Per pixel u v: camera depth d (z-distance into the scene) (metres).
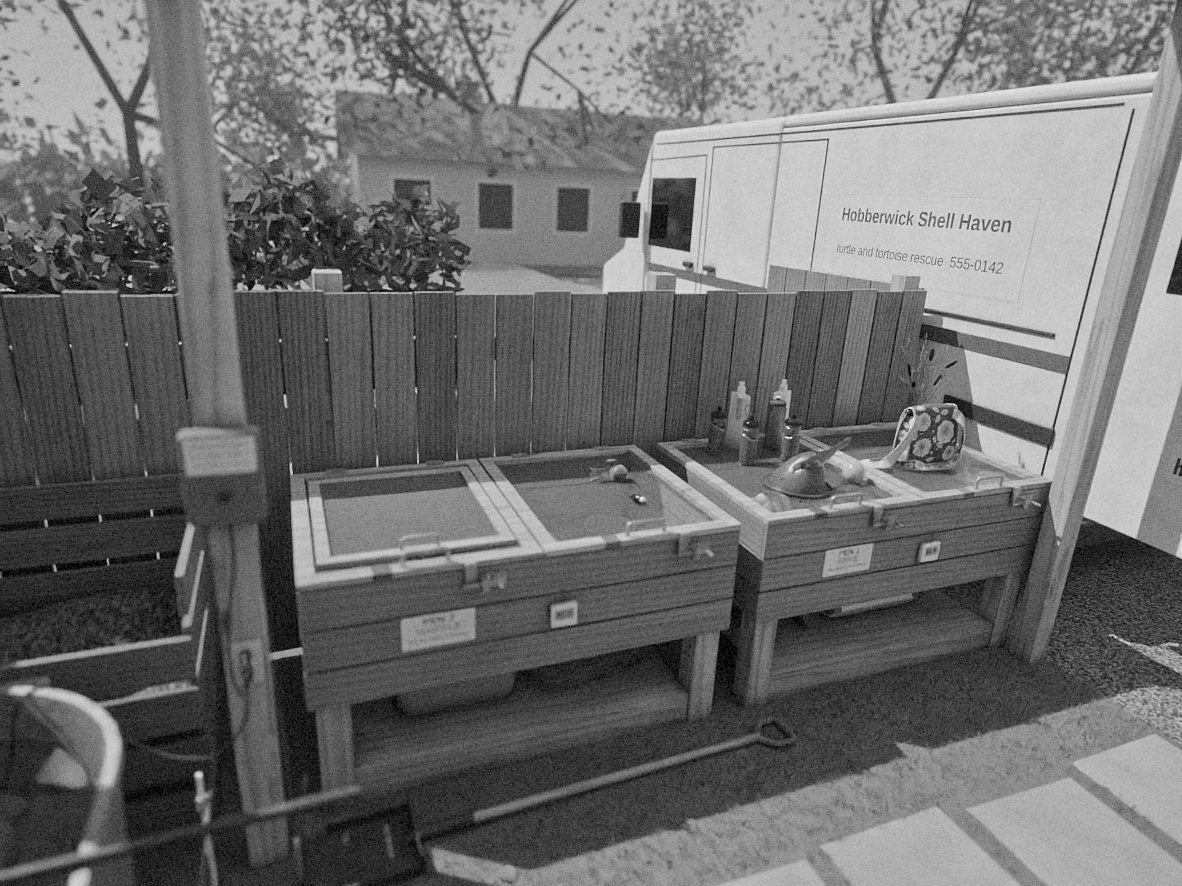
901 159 3.733
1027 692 2.824
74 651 2.049
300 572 1.934
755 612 2.501
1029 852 2.115
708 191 5.409
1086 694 2.830
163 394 2.385
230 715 2.498
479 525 2.266
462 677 2.138
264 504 1.614
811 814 2.210
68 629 2.095
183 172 1.425
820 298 3.226
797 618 2.983
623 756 2.400
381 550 2.083
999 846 2.134
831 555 2.540
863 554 2.597
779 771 2.347
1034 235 3.110
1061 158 2.980
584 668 2.549
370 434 2.673
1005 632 3.088
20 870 1.220
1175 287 2.682
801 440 3.209
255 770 1.863
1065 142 2.960
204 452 1.533
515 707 2.422
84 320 2.245
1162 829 2.220
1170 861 2.111
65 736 1.672
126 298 2.267
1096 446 2.726
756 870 2.017
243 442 1.555
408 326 2.607
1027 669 2.966
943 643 2.971
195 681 1.921
